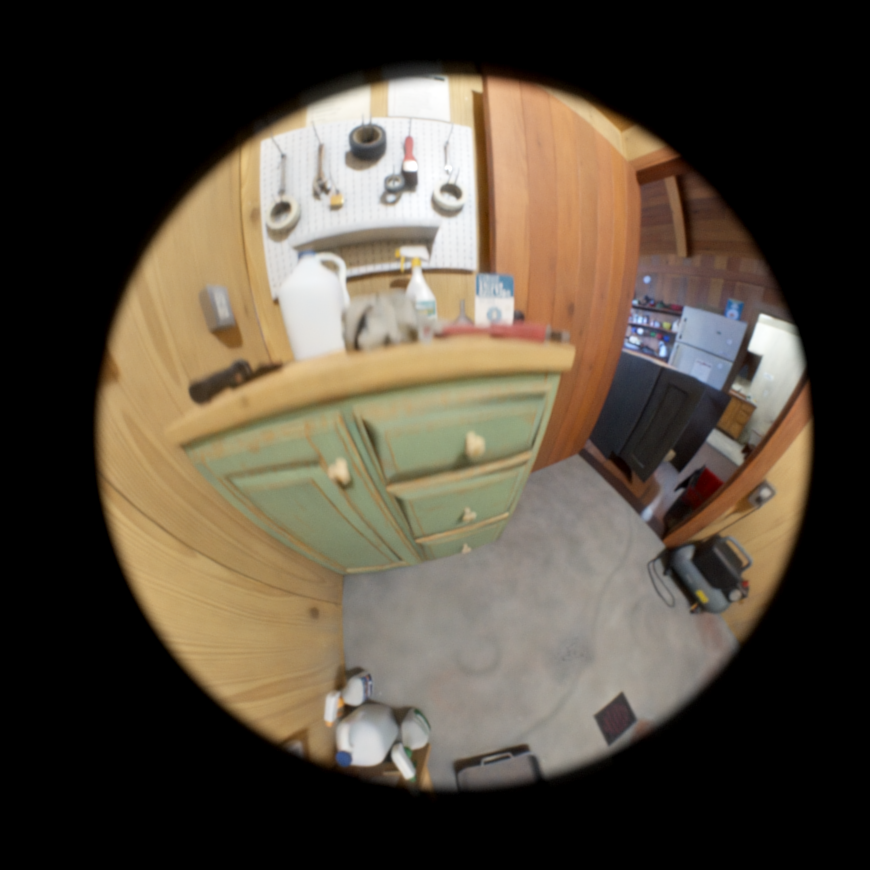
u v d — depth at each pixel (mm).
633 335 1893
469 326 241
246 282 241
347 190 196
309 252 200
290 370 190
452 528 439
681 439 783
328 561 419
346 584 579
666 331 1390
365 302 196
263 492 207
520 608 509
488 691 246
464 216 336
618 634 298
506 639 410
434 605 544
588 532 743
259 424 167
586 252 398
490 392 239
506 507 459
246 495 202
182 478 115
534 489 1035
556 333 243
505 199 261
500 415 256
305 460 206
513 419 268
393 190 221
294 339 256
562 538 747
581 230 338
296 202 152
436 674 308
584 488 992
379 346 209
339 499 273
